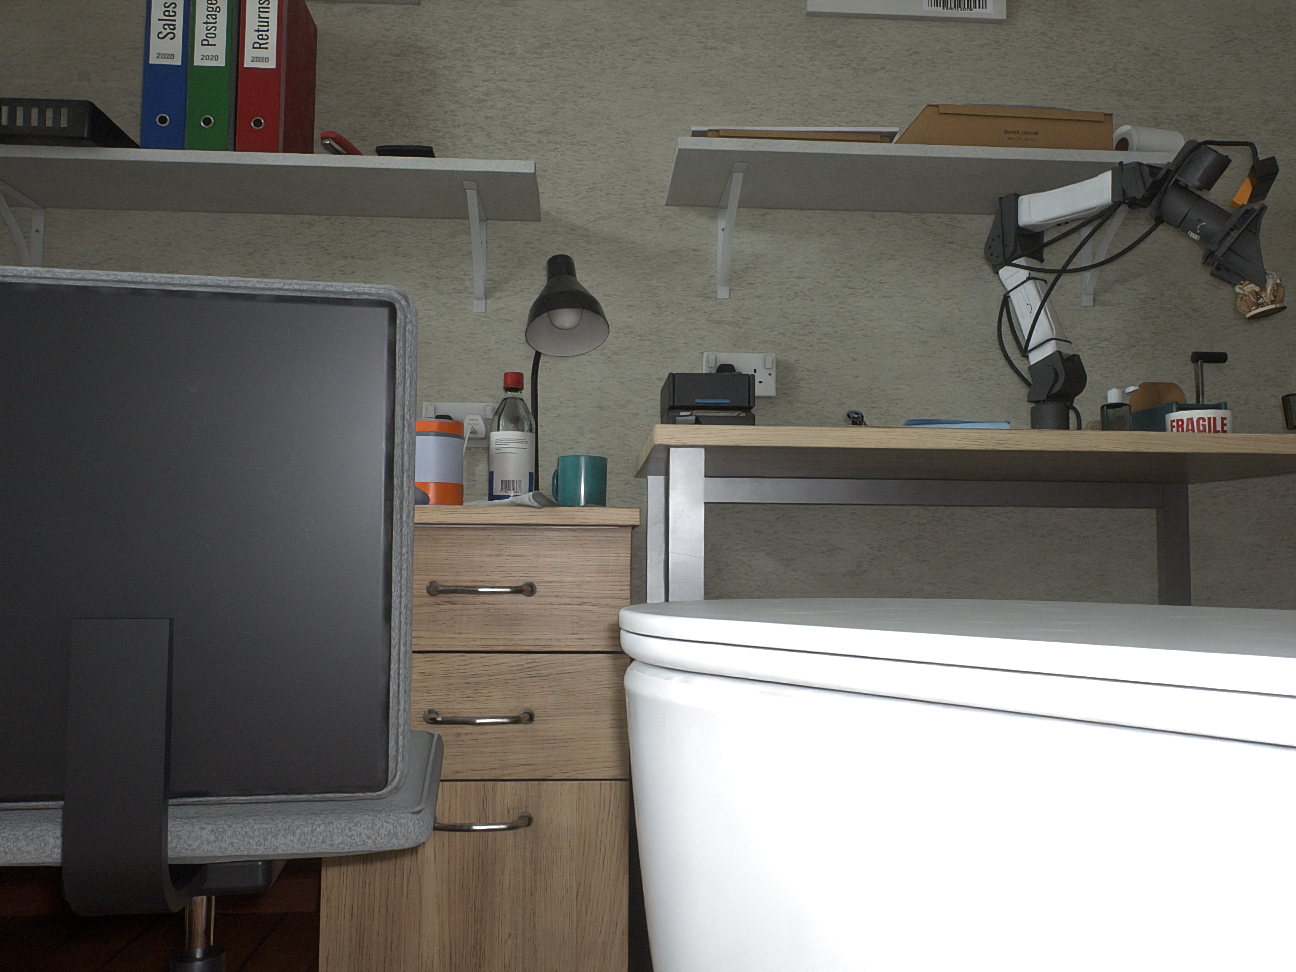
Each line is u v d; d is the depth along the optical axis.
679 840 0.674
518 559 1.426
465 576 1.420
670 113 2.142
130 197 1.985
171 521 0.814
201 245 2.066
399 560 0.872
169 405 0.812
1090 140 1.902
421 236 2.093
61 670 0.803
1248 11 2.235
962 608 0.832
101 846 0.789
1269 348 2.186
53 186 1.930
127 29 2.086
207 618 0.819
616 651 1.494
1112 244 2.180
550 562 1.428
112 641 0.796
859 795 0.560
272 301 0.823
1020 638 0.502
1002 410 2.141
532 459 1.760
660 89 2.144
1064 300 2.166
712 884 0.650
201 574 0.818
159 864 0.796
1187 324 2.178
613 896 1.403
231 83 1.836
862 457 1.620
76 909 0.806
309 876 1.980
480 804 1.401
